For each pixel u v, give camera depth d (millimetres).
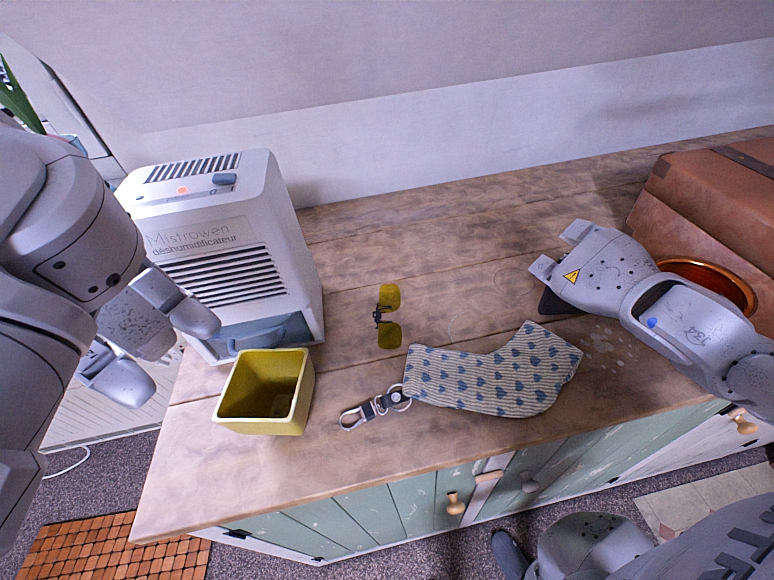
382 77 585
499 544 935
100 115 572
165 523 349
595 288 305
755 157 485
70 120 611
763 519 147
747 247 413
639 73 711
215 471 382
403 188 794
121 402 204
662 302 255
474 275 569
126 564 983
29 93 572
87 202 100
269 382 432
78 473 1187
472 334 485
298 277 401
